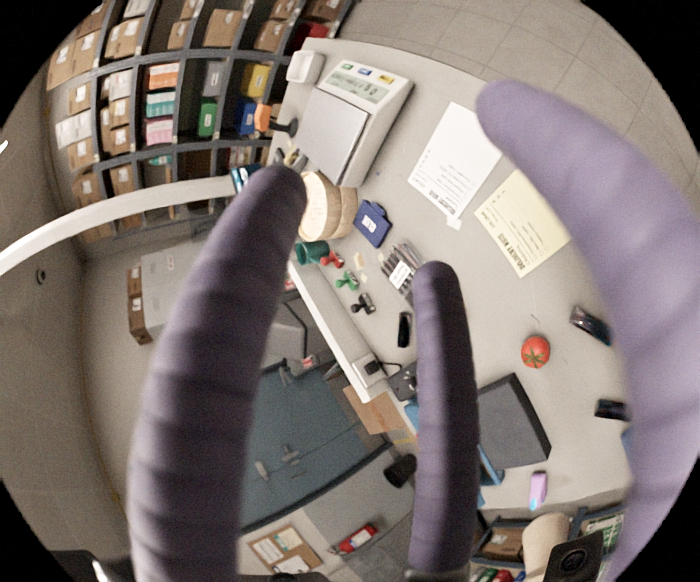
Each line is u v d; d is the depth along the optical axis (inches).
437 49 30.98
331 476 77.41
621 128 10.35
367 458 85.37
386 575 51.59
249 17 34.74
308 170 29.94
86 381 51.15
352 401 44.73
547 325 12.38
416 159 17.20
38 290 30.71
